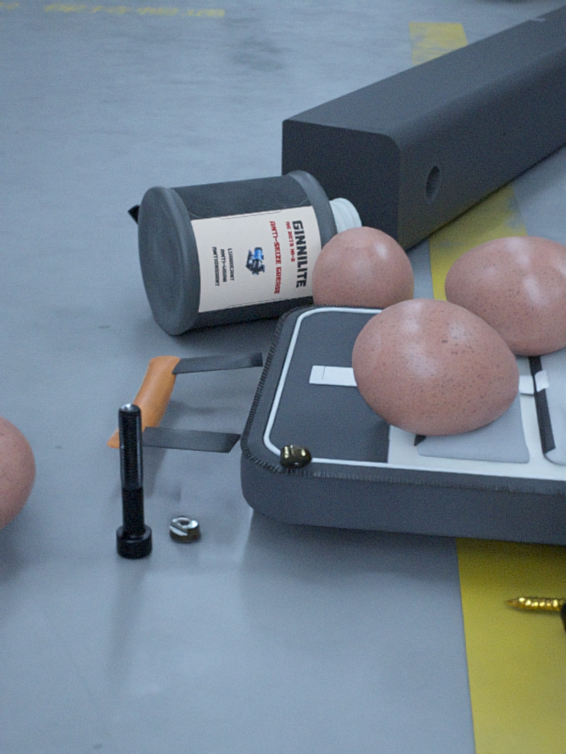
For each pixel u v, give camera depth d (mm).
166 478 608
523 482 524
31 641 491
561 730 450
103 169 1089
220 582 530
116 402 681
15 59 1508
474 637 498
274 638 496
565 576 538
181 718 452
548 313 596
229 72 1464
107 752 436
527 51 1104
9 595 518
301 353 640
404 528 536
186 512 580
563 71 1099
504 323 605
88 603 514
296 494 535
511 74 1016
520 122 1029
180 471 614
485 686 471
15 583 526
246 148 1161
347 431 563
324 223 749
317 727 449
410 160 849
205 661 482
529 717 456
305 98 1350
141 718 452
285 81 1426
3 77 1416
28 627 499
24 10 1826
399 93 945
